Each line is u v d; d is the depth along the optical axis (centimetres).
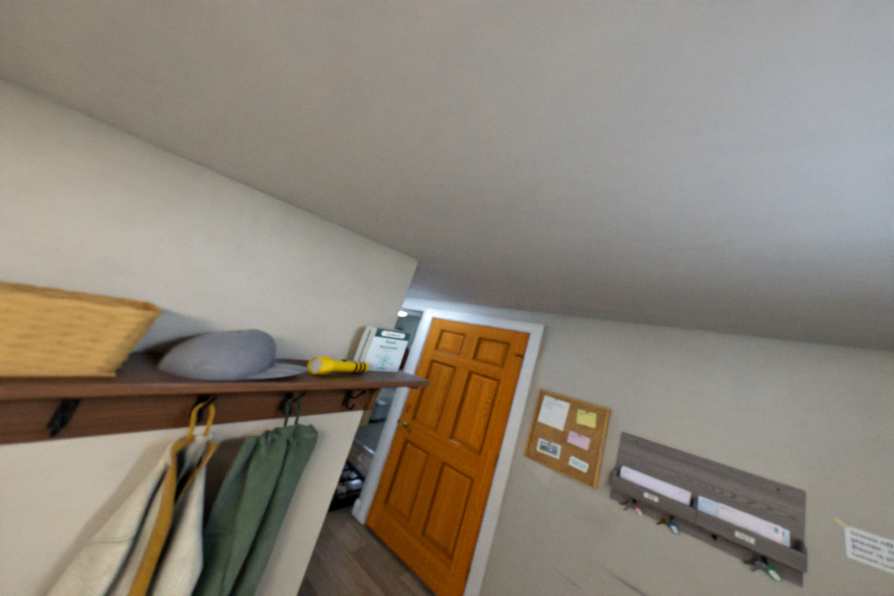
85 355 39.4
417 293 229.4
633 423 145.0
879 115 23.9
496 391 194.5
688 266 64.3
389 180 51.7
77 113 49.2
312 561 176.4
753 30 19.9
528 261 84.3
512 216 56.5
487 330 215.0
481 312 224.1
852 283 56.6
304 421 83.4
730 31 20.2
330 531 202.8
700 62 22.6
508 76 27.0
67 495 52.2
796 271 56.2
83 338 39.0
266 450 67.0
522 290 130.7
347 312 90.4
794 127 26.4
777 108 25.0
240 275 68.7
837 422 109.5
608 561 132.1
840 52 20.2
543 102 29.1
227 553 61.9
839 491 103.8
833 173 30.8
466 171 44.1
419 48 25.9
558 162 37.8
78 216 50.3
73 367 38.7
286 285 76.4
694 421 132.4
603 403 155.5
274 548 80.4
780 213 39.3
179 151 56.7
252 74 32.9
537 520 153.7
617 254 65.5
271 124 41.8
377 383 72.0
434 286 172.4
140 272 56.4
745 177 33.9
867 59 20.3
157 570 52.0
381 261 98.1
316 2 23.7
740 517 113.2
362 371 77.4
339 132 40.6
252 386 51.5
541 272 93.6
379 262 97.6
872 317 74.2
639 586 123.7
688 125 28.4
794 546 104.5
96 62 36.0
